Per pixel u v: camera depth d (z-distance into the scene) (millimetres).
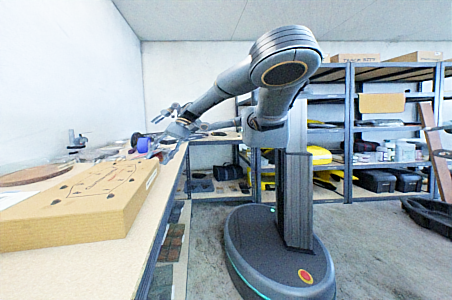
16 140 480
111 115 1023
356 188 1382
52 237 187
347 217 1057
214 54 1697
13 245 182
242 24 1409
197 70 1699
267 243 663
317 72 1382
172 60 1679
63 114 654
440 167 1150
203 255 790
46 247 187
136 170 346
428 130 390
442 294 595
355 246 822
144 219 237
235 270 607
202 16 1286
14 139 475
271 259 588
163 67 1679
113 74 1071
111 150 695
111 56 1056
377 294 601
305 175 600
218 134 1334
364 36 1678
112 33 1082
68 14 704
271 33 182
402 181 1274
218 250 818
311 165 592
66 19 691
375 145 1577
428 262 724
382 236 885
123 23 1262
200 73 1702
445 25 1504
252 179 1159
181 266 613
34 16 552
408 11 1285
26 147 507
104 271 157
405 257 752
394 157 1243
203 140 1126
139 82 1567
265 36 188
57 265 164
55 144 611
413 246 814
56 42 636
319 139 1816
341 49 1764
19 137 488
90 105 824
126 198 223
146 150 671
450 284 629
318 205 1207
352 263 728
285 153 621
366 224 985
